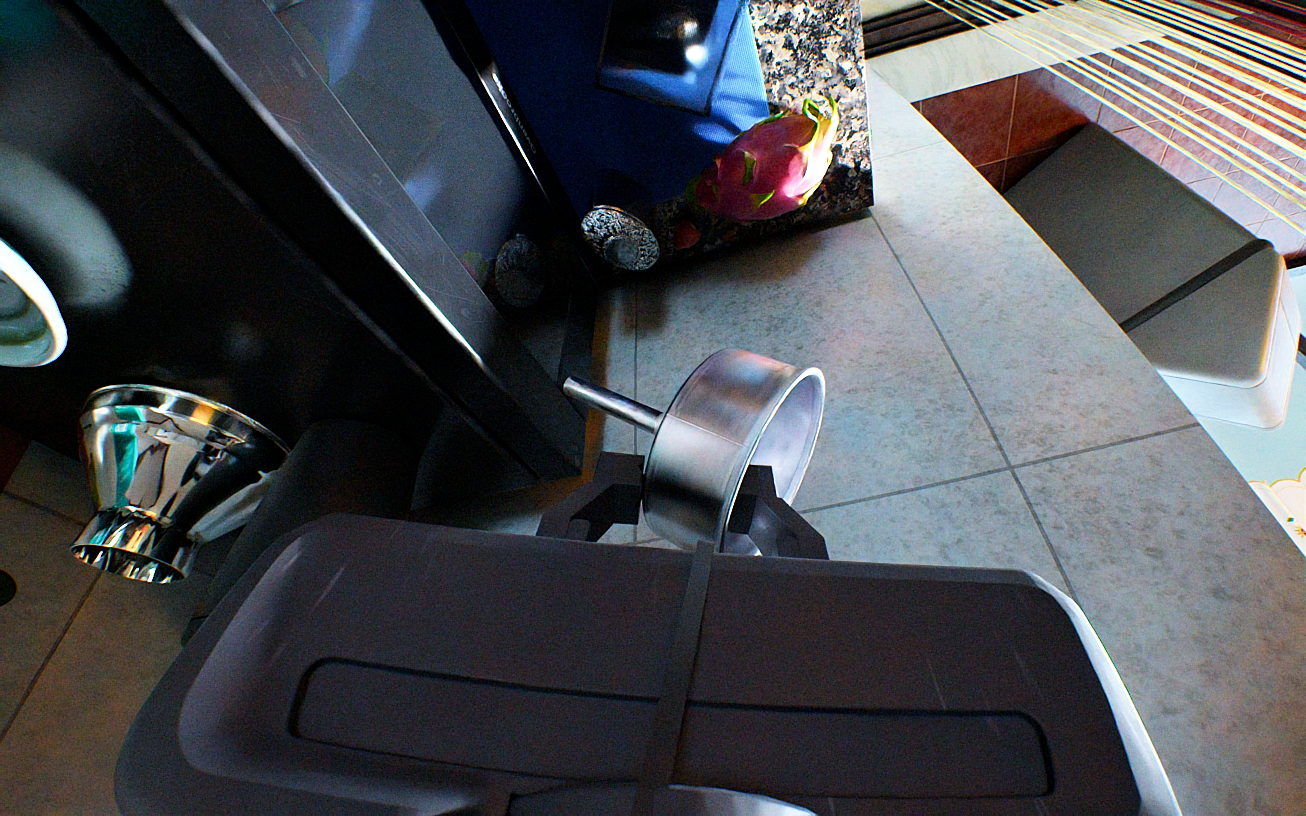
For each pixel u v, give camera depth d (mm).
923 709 91
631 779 81
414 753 81
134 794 62
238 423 260
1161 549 244
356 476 250
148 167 158
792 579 116
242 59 145
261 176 167
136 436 232
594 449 416
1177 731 198
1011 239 413
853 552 300
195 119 149
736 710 92
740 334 445
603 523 157
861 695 93
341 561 110
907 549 291
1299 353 1460
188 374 239
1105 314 340
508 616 103
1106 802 77
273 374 242
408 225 214
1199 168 1368
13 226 169
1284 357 909
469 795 72
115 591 320
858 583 116
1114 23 516
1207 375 889
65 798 263
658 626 104
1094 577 248
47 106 139
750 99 394
